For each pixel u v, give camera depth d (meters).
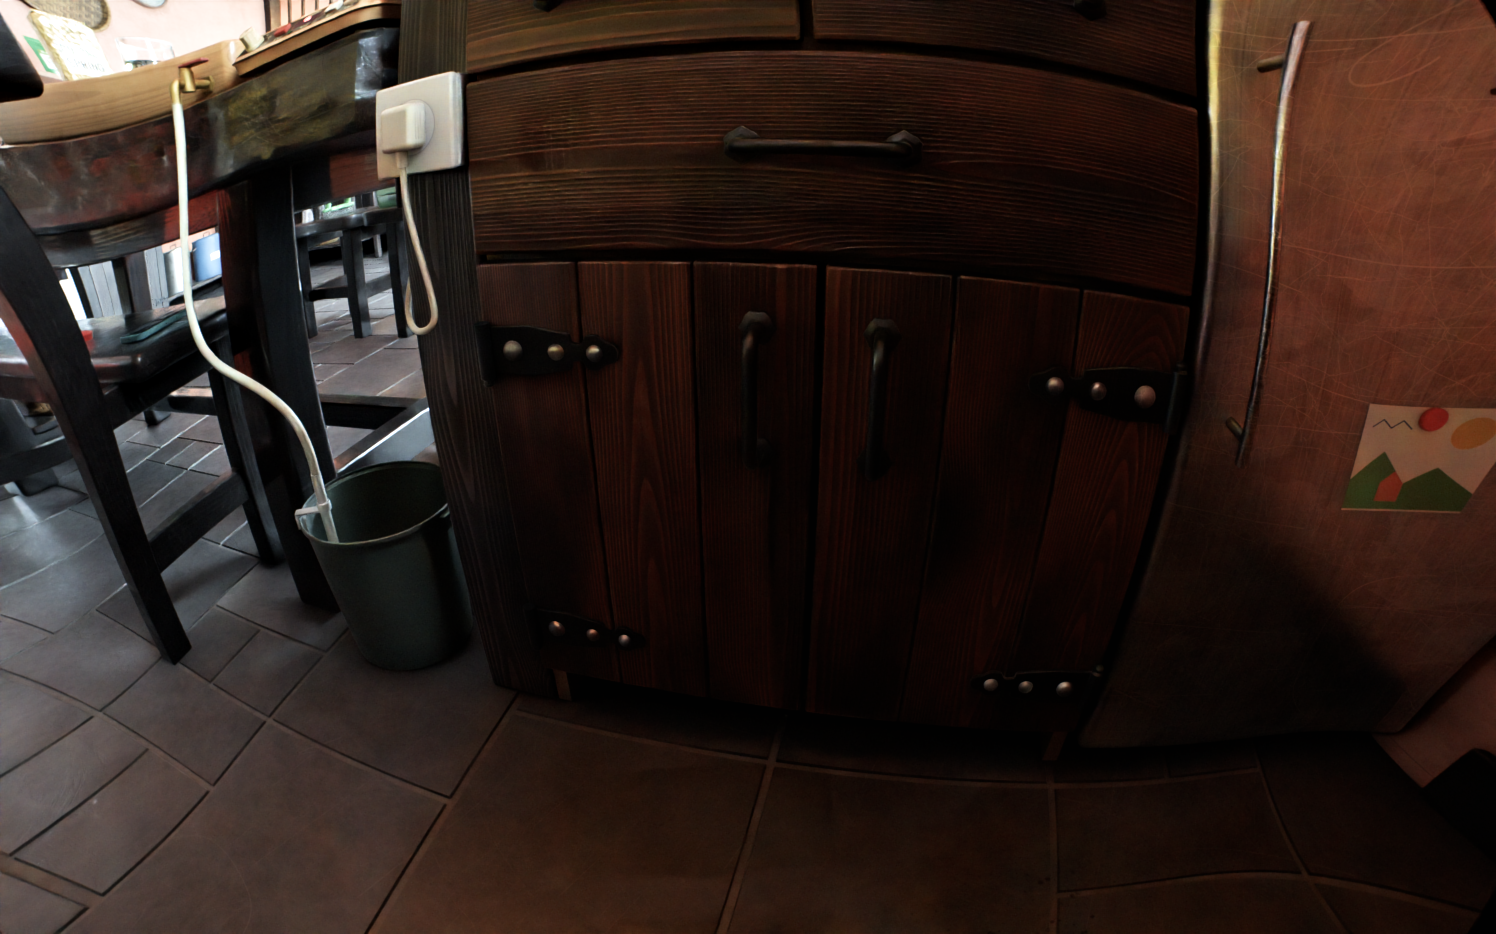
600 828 0.625
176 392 1.360
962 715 0.640
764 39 0.428
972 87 0.410
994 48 0.392
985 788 0.653
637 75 0.456
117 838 0.492
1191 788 0.589
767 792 0.672
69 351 0.560
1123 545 0.527
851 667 0.641
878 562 0.586
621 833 0.621
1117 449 0.495
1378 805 0.504
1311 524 0.467
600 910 0.536
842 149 0.418
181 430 1.586
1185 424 0.475
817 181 0.465
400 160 0.487
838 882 0.565
